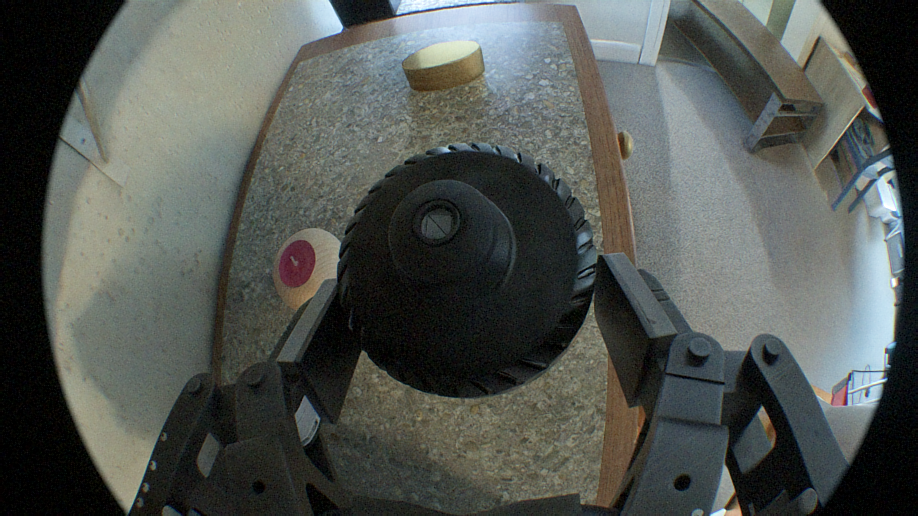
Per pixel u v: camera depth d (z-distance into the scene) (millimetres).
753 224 997
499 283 75
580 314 76
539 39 346
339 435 252
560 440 229
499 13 374
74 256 90
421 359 75
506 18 368
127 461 98
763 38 761
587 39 340
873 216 739
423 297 72
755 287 933
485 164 87
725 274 972
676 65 1259
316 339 73
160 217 233
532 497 217
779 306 886
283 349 67
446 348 75
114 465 75
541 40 345
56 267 63
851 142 542
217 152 319
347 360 88
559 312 74
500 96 325
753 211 1010
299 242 260
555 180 88
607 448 221
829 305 794
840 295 776
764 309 901
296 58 418
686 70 1244
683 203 1070
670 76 1241
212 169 314
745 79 1012
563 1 1032
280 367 65
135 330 184
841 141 774
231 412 54
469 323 75
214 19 229
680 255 1022
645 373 64
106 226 143
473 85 335
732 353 54
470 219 64
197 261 297
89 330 105
